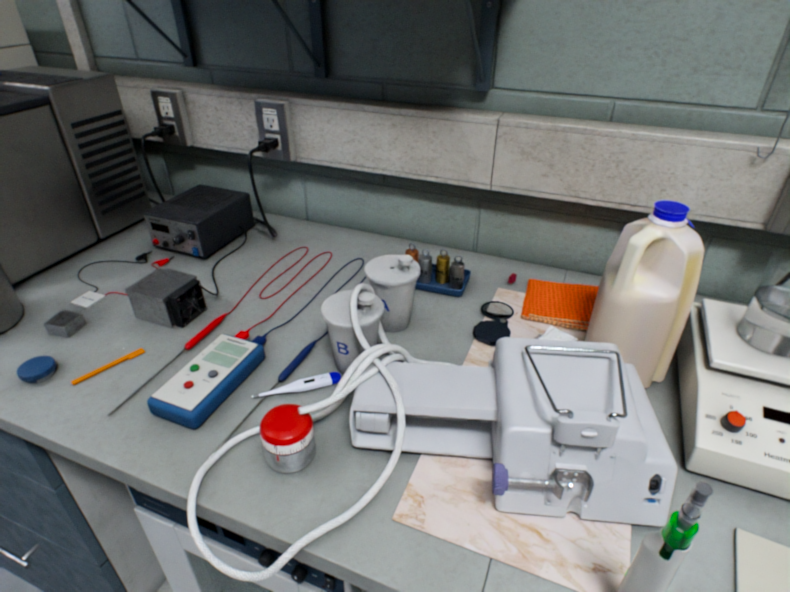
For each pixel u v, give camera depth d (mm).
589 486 503
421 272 937
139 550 1027
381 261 811
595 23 778
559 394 555
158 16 1071
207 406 662
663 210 620
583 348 602
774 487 562
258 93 1024
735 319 689
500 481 505
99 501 903
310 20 928
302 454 592
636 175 820
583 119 854
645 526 545
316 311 880
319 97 993
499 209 995
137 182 1137
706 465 582
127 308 889
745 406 594
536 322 850
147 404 696
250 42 1019
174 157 1259
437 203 1041
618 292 661
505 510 550
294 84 1029
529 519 550
